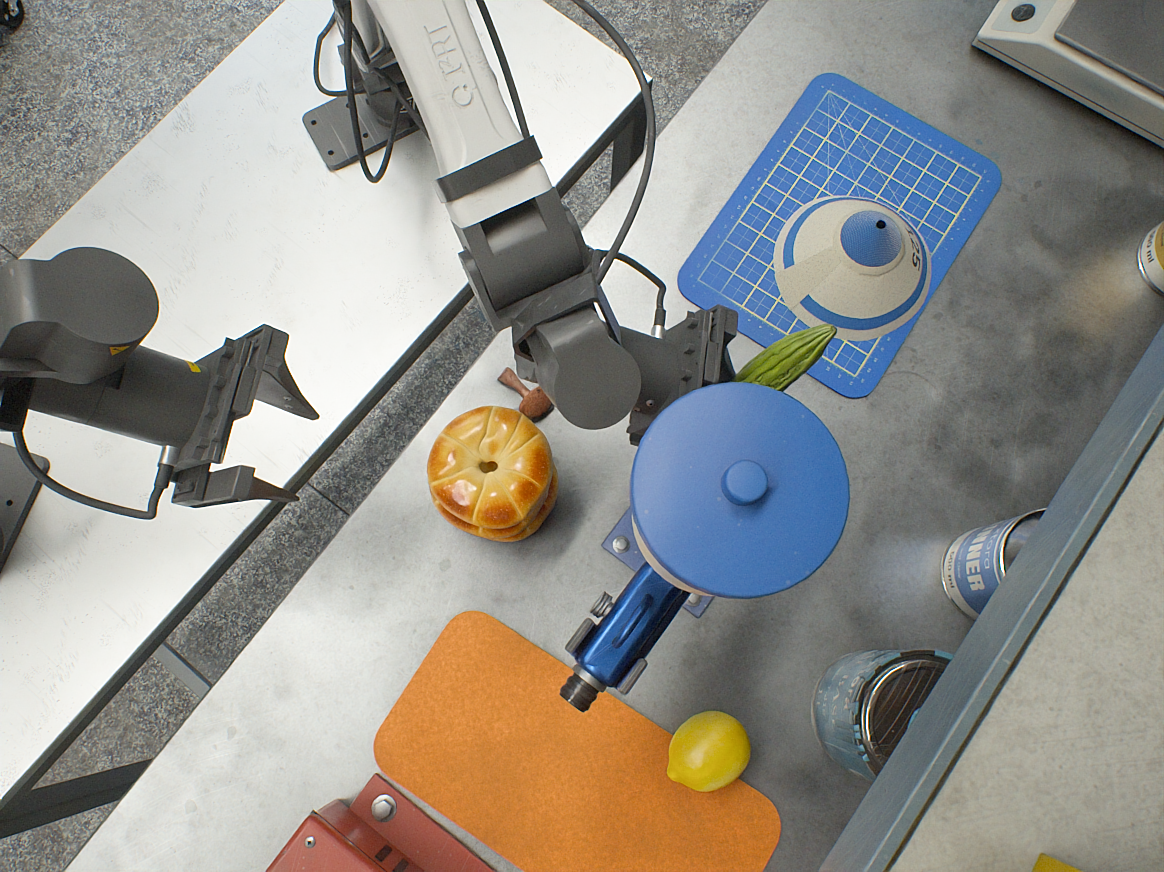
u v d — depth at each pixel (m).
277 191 0.906
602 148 0.951
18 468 0.831
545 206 0.565
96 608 0.811
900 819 0.337
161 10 1.993
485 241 0.562
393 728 0.774
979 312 0.864
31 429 0.850
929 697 0.384
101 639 0.804
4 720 0.789
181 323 0.874
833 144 0.903
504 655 0.788
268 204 0.903
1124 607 0.367
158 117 1.931
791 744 0.773
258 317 0.875
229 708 0.782
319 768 0.770
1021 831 0.347
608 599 0.563
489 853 0.754
